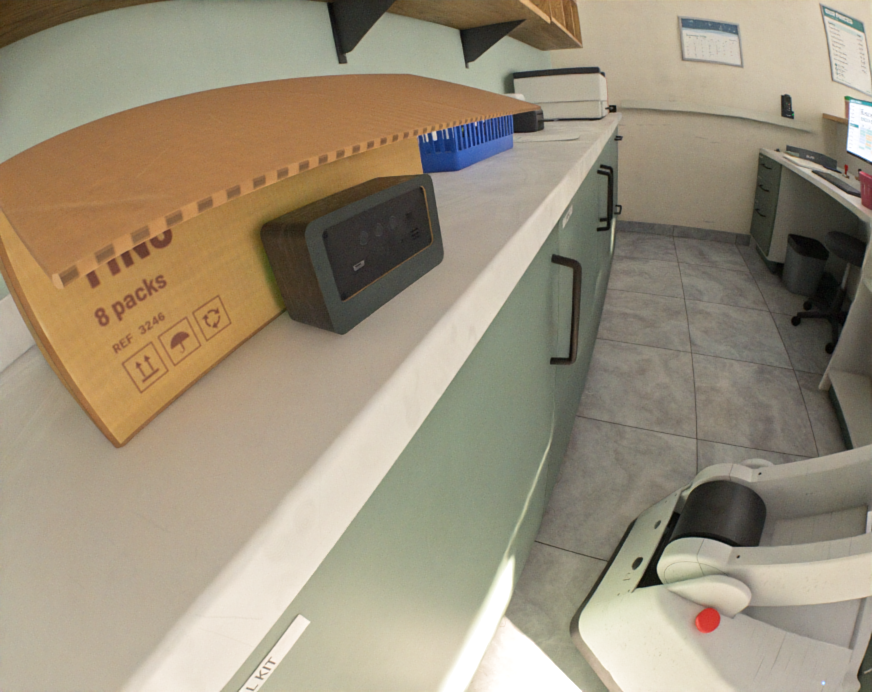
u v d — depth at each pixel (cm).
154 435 14.3
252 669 10.8
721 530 41.2
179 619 7.5
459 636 37.9
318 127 9.6
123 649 6.3
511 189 39.6
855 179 112.2
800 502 38.6
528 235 29.3
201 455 13.0
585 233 72.1
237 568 9.1
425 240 22.8
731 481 48.1
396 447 16.0
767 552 32.8
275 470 12.0
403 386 15.8
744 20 129.5
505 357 32.3
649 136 215.1
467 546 32.4
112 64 30.9
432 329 17.9
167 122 9.3
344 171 25.0
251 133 8.6
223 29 43.1
